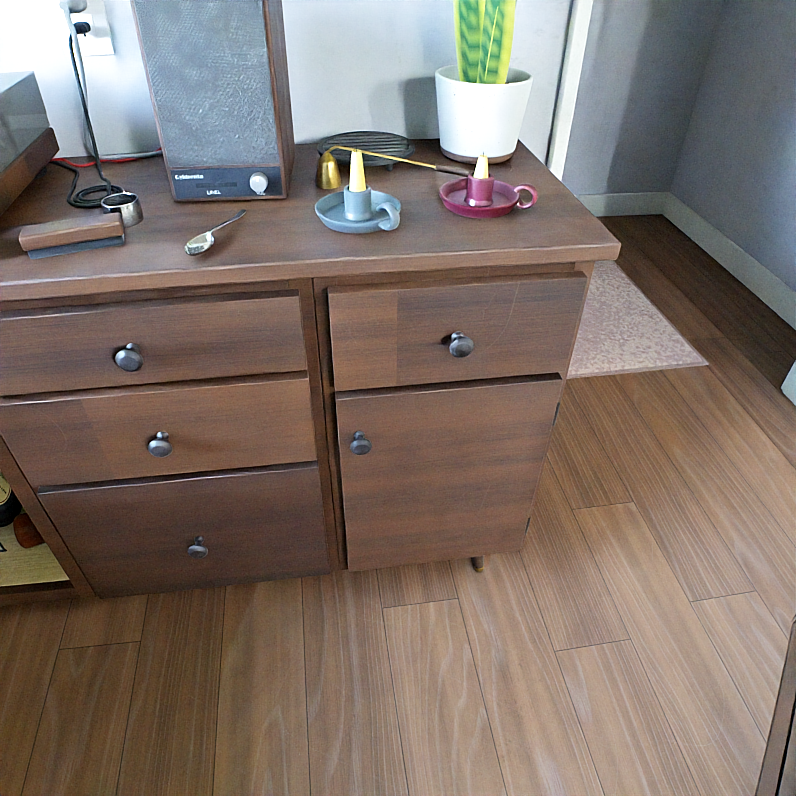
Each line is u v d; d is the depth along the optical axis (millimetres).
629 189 2627
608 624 1171
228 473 862
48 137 829
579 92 2319
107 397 736
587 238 697
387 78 926
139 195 788
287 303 688
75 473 812
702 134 2387
